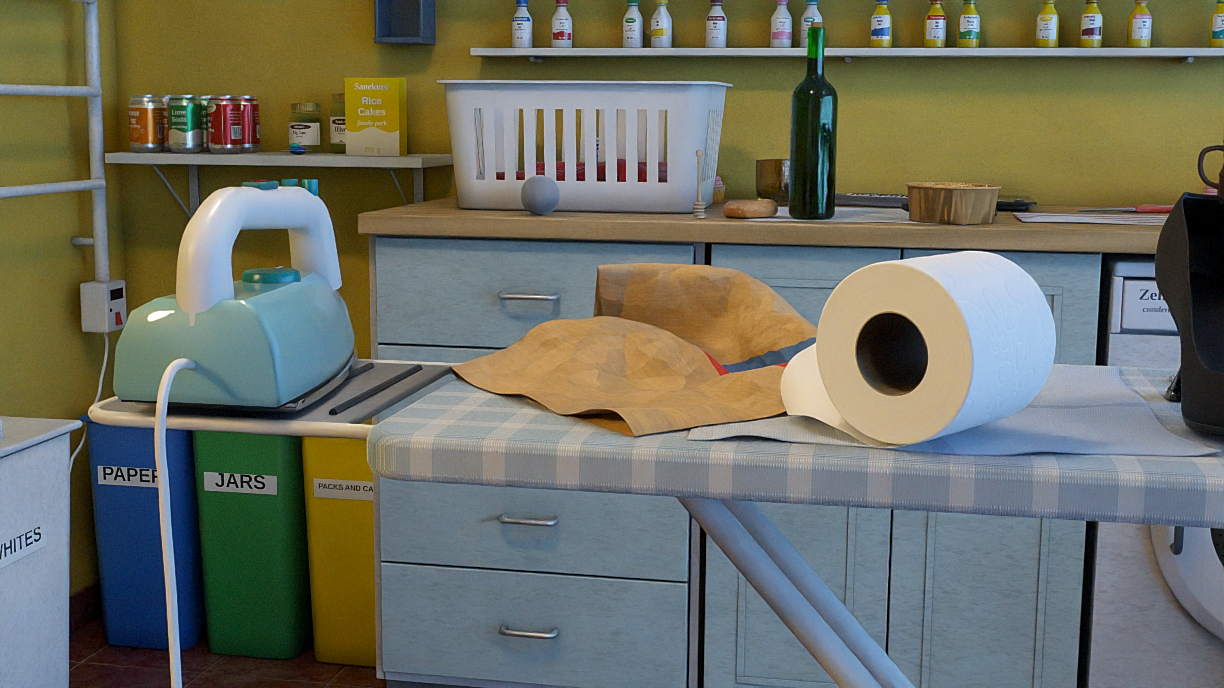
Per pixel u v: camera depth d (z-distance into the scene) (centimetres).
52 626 236.2
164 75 315.5
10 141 281.0
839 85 288.5
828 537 240.9
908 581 239.4
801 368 94.1
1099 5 277.1
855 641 107.1
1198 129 276.9
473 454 88.4
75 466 307.4
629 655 250.6
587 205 253.2
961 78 283.8
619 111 280.3
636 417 90.1
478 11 300.2
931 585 238.5
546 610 252.4
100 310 300.1
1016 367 85.4
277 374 95.8
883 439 86.2
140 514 293.1
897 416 85.4
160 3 313.3
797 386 92.8
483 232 242.5
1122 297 226.8
